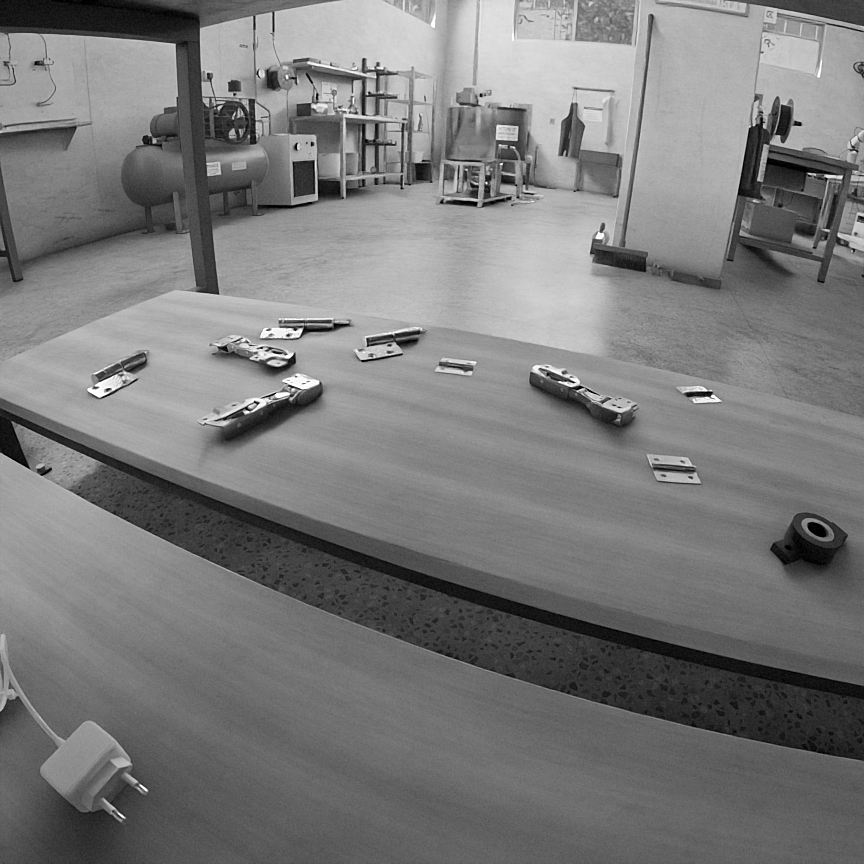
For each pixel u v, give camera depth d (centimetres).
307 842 21.7
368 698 29.5
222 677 29.8
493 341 82.1
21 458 79.0
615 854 21.4
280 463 50.8
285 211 391.6
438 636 59.7
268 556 69.7
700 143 217.7
